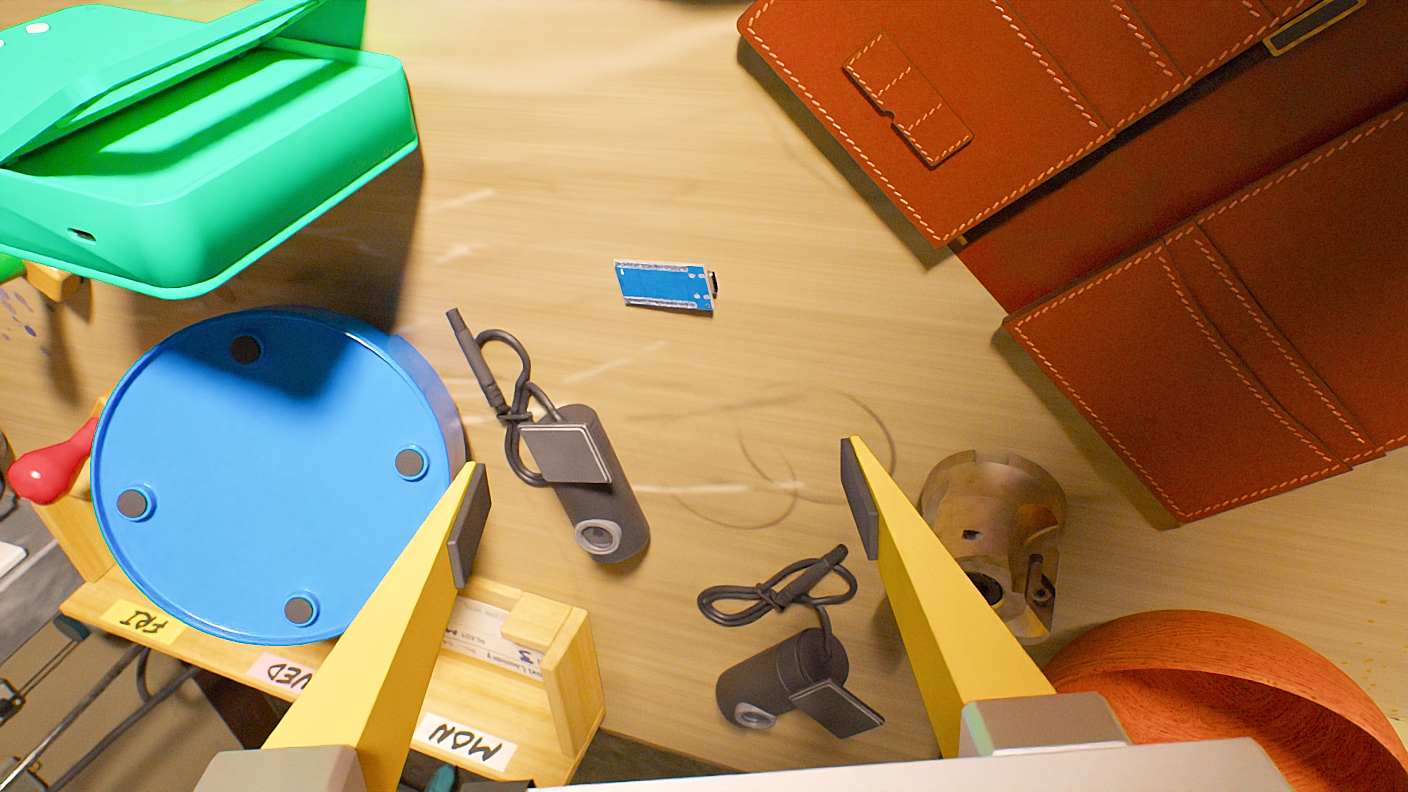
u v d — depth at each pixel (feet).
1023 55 0.797
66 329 1.719
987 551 0.983
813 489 1.253
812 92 0.887
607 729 1.891
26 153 0.893
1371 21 0.716
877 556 0.604
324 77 1.063
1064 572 1.178
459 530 0.602
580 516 1.311
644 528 1.368
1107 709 0.400
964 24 0.800
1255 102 0.778
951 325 1.019
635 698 1.772
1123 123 0.806
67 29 1.118
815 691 1.329
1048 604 1.021
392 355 1.250
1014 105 0.826
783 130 0.953
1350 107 0.755
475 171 1.134
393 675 0.475
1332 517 0.990
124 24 1.135
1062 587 1.194
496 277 1.230
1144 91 0.784
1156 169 0.840
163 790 10.125
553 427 1.191
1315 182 0.782
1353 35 0.726
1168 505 1.022
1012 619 1.050
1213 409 0.932
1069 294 0.915
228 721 10.814
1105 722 0.393
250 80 1.053
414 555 0.568
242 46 1.090
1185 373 0.920
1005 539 0.997
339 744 0.408
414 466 1.253
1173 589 1.129
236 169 0.863
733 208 1.031
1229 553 1.067
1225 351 0.891
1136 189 0.858
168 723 10.056
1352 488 0.961
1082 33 0.775
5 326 1.797
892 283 1.015
